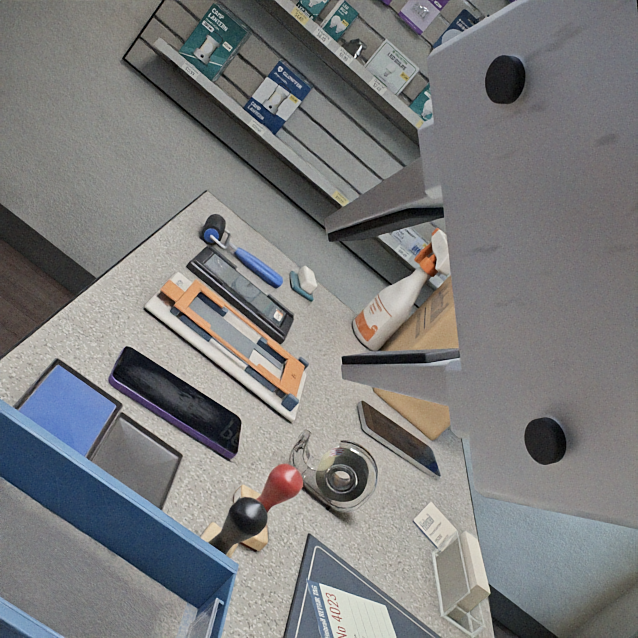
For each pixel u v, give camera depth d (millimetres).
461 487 1144
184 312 895
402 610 778
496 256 106
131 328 834
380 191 153
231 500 724
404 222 156
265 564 687
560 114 94
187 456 728
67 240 2585
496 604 2966
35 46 2375
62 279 2631
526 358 103
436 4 2207
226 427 795
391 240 2324
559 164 95
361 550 817
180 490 683
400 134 2369
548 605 2954
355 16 2165
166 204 2518
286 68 2198
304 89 2218
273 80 2212
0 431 534
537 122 97
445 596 849
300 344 1130
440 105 113
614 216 88
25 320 2348
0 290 2375
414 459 1077
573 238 94
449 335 1148
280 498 683
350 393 1121
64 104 2430
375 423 1074
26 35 2366
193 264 1050
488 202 106
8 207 2560
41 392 630
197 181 2484
